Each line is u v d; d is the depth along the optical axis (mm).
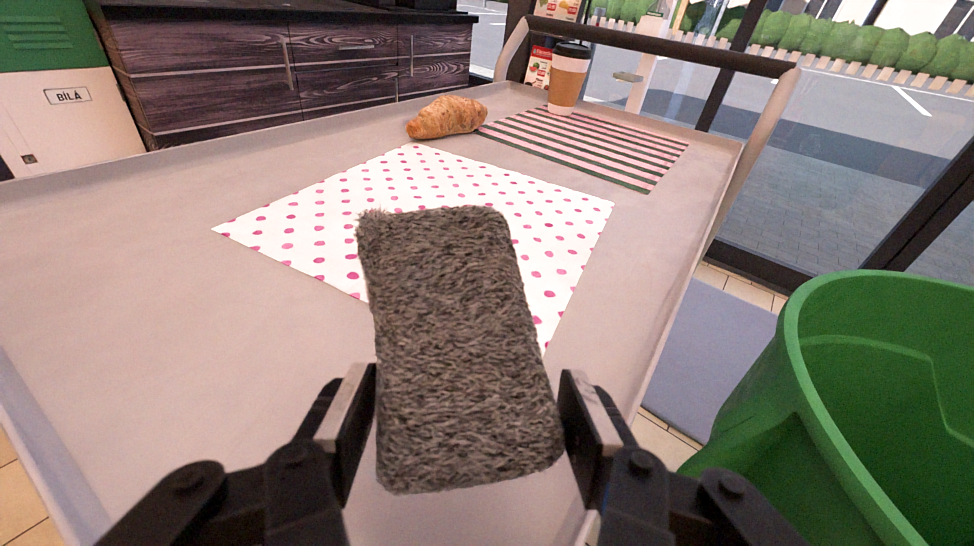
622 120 691
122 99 1169
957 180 1393
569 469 181
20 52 983
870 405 677
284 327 229
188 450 168
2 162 1039
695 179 508
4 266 243
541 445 116
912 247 1540
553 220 372
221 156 395
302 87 1470
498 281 143
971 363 593
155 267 258
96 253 262
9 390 177
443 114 499
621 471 88
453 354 129
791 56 1533
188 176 360
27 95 1022
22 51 984
